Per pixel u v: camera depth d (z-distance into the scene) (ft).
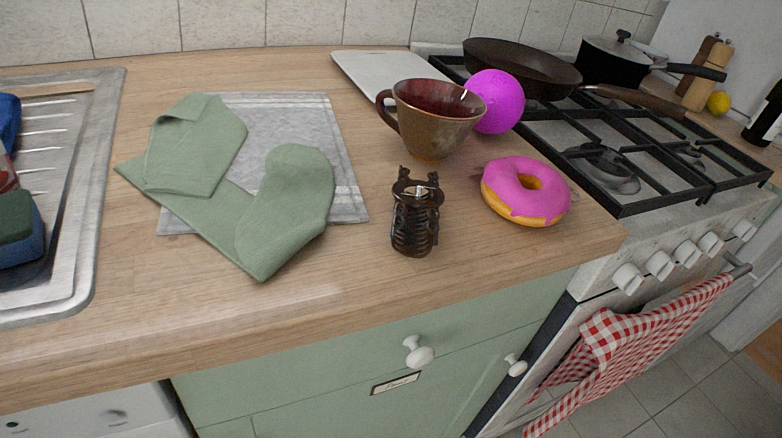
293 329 0.989
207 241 1.113
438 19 2.725
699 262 2.354
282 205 1.249
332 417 1.769
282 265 1.088
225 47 2.284
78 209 1.124
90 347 0.822
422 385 1.939
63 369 0.771
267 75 2.056
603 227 1.474
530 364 2.231
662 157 2.169
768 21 2.715
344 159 1.520
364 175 1.484
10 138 1.330
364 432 2.076
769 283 4.373
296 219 1.209
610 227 1.482
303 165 1.433
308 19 2.381
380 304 1.072
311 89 1.988
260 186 1.261
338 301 1.044
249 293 1.018
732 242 2.465
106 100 1.647
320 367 1.367
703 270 2.565
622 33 2.666
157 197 1.199
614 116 2.430
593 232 1.439
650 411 4.126
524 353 2.266
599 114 2.485
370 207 1.351
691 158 2.400
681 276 2.352
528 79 2.210
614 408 4.117
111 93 1.695
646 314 1.955
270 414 1.461
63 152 1.357
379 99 1.617
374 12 2.517
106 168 1.289
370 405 1.847
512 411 2.660
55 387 0.779
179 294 0.977
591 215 1.521
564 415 1.990
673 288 2.457
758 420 4.166
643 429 3.950
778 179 2.380
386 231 1.274
